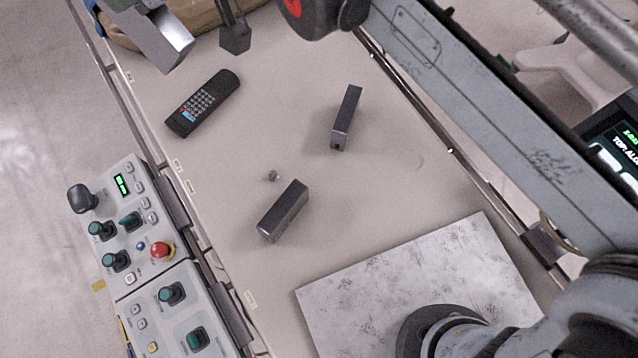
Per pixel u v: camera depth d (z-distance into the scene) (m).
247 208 0.657
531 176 0.187
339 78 0.751
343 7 0.195
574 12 0.154
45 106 1.644
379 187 0.671
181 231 0.671
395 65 1.729
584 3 0.152
